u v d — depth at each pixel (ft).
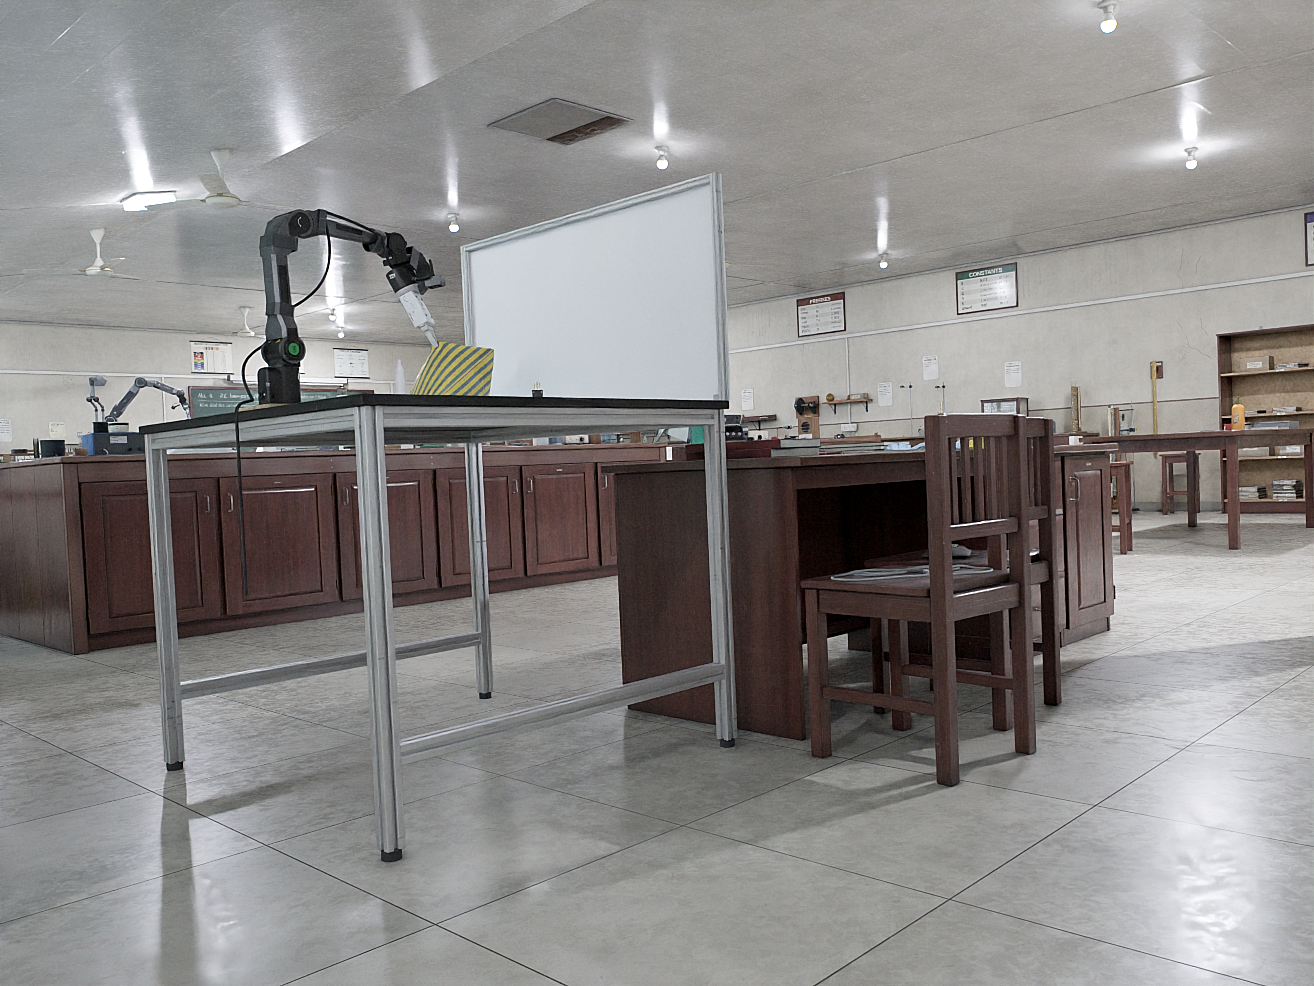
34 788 8.754
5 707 12.112
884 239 37.037
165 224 30.439
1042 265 40.457
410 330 55.049
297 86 18.827
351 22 15.857
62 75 15.799
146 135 20.286
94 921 6.007
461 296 45.149
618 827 7.209
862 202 31.483
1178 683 10.769
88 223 28.510
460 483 20.603
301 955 5.469
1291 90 22.924
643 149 25.251
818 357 47.792
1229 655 12.053
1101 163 28.246
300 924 5.852
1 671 14.571
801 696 9.207
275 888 6.386
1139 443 24.943
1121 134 25.675
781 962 5.170
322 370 56.738
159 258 34.950
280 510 17.985
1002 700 9.237
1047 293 40.382
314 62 17.557
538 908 5.933
